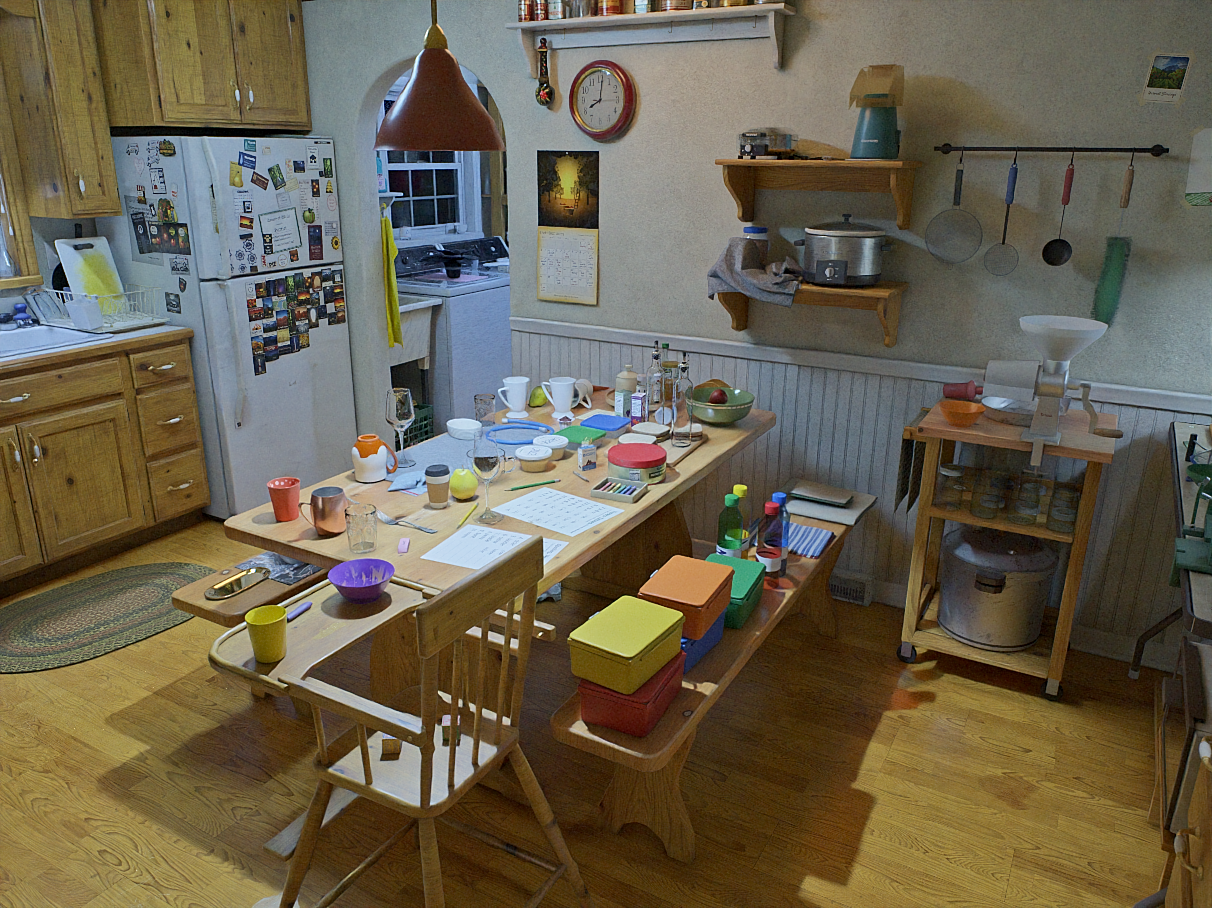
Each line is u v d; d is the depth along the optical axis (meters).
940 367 3.133
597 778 2.499
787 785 2.477
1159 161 2.681
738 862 2.206
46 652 3.082
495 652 2.339
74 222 3.990
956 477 3.123
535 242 3.841
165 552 3.875
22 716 2.747
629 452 2.594
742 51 3.198
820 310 3.313
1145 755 2.608
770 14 3.014
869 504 3.180
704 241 3.463
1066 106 2.760
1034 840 2.282
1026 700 2.870
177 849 2.230
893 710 2.814
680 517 3.258
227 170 3.759
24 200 3.776
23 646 3.119
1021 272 2.948
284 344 4.166
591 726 1.978
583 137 3.597
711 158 3.360
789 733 2.699
